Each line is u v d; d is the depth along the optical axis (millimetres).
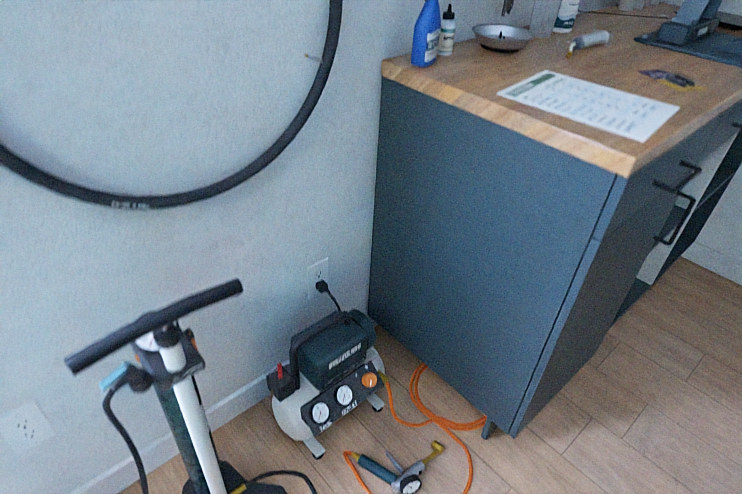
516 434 1231
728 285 1928
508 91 932
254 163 953
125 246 883
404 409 1408
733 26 1437
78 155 751
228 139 918
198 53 799
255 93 909
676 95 963
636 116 862
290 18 881
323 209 1201
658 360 1603
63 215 781
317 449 1273
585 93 944
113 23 695
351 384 1217
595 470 1290
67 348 906
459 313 1203
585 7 1583
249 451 1284
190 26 769
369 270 1483
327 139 1092
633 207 872
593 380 1525
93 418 1032
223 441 1303
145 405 1118
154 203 841
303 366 1206
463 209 1051
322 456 1281
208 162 914
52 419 962
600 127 815
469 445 1329
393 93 1073
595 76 1034
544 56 1134
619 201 785
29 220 749
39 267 796
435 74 992
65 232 796
